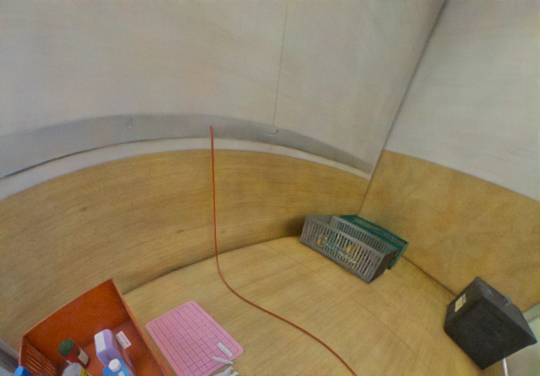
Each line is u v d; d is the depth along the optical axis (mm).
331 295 843
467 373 627
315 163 762
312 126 551
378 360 650
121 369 429
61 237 456
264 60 272
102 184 413
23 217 325
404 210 1057
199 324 716
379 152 863
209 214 772
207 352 651
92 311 584
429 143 597
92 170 359
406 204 1009
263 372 617
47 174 291
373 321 766
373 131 678
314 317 753
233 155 561
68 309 509
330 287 879
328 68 328
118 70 189
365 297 862
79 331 597
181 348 659
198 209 719
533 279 521
